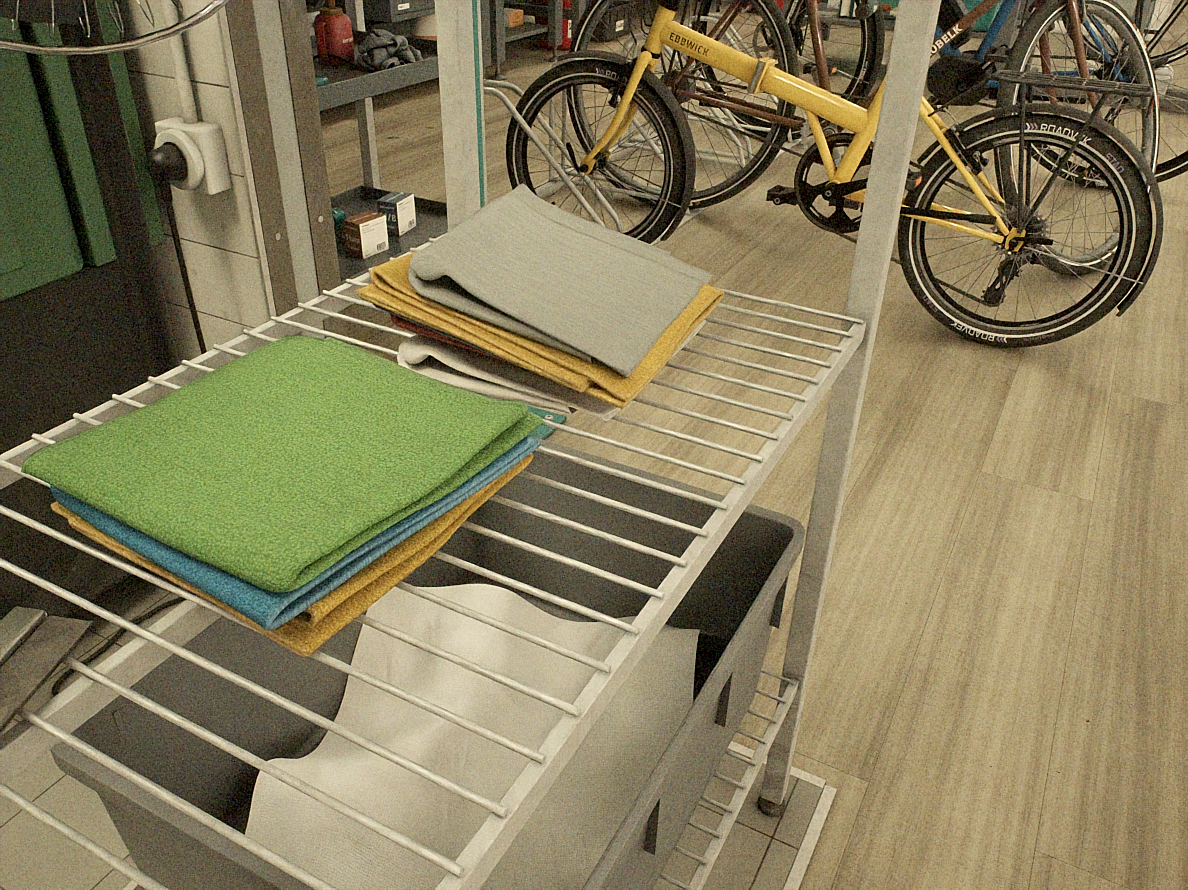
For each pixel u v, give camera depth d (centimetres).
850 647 133.3
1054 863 105.5
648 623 46.6
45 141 103.5
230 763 80.3
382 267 64.4
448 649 90.4
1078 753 118.4
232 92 106.6
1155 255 192.2
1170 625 138.5
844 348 72.6
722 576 92.2
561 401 61.6
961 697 125.8
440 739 85.5
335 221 210.3
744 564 90.4
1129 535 156.6
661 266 72.6
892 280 247.3
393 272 64.5
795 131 356.3
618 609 100.5
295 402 55.3
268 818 77.5
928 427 184.6
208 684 76.1
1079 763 117.1
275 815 77.2
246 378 57.5
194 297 126.8
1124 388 199.8
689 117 372.1
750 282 244.2
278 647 82.4
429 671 90.6
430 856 35.3
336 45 190.0
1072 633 136.6
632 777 83.3
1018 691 127.0
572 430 61.1
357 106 221.3
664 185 238.3
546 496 98.9
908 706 124.3
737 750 117.2
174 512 45.6
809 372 202.9
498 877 77.7
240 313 123.8
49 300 111.7
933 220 206.0
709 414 187.1
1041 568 148.9
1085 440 181.7
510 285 65.5
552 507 99.1
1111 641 135.4
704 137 364.5
